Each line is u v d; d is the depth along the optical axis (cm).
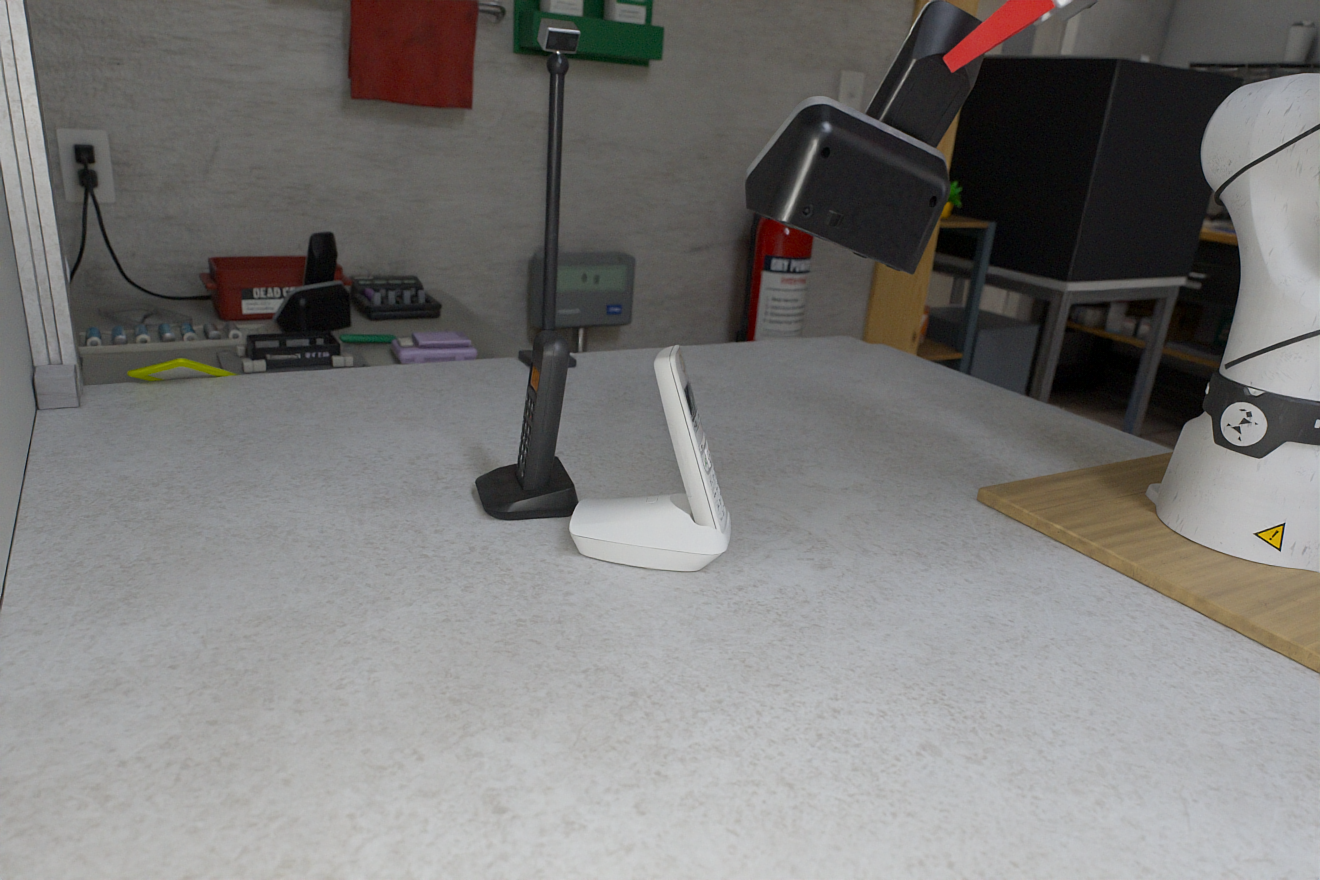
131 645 56.8
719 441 99.8
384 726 51.5
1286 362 74.2
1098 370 444.6
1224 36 386.9
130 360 127.8
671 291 215.3
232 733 50.0
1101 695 59.8
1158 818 49.3
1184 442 85.1
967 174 282.9
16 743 48.0
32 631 57.4
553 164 113.8
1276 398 74.8
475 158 183.2
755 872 43.7
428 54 167.4
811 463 95.6
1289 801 51.4
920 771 51.4
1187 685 61.7
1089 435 112.0
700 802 47.8
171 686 53.3
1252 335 76.2
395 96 166.5
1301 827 49.5
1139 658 64.4
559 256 190.1
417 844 43.7
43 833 42.6
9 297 83.3
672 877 43.0
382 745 50.0
